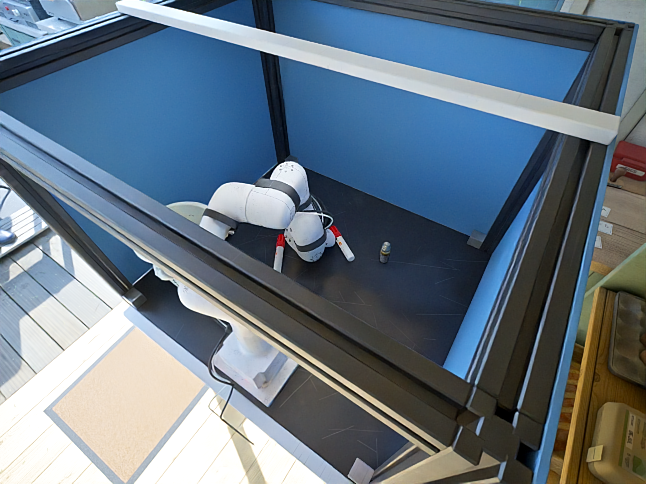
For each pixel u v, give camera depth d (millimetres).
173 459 1403
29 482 1363
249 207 647
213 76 895
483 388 196
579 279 241
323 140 1143
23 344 1744
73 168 341
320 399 759
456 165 918
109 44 626
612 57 495
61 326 1804
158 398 1554
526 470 170
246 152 1136
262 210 642
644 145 1135
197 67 843
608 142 339
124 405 1538
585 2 983
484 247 1003
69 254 2122
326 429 720
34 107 604
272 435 718
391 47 805
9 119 401
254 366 722
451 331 856
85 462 1403
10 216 2268
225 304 262
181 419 1497
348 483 662
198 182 1012
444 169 948
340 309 230
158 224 298
